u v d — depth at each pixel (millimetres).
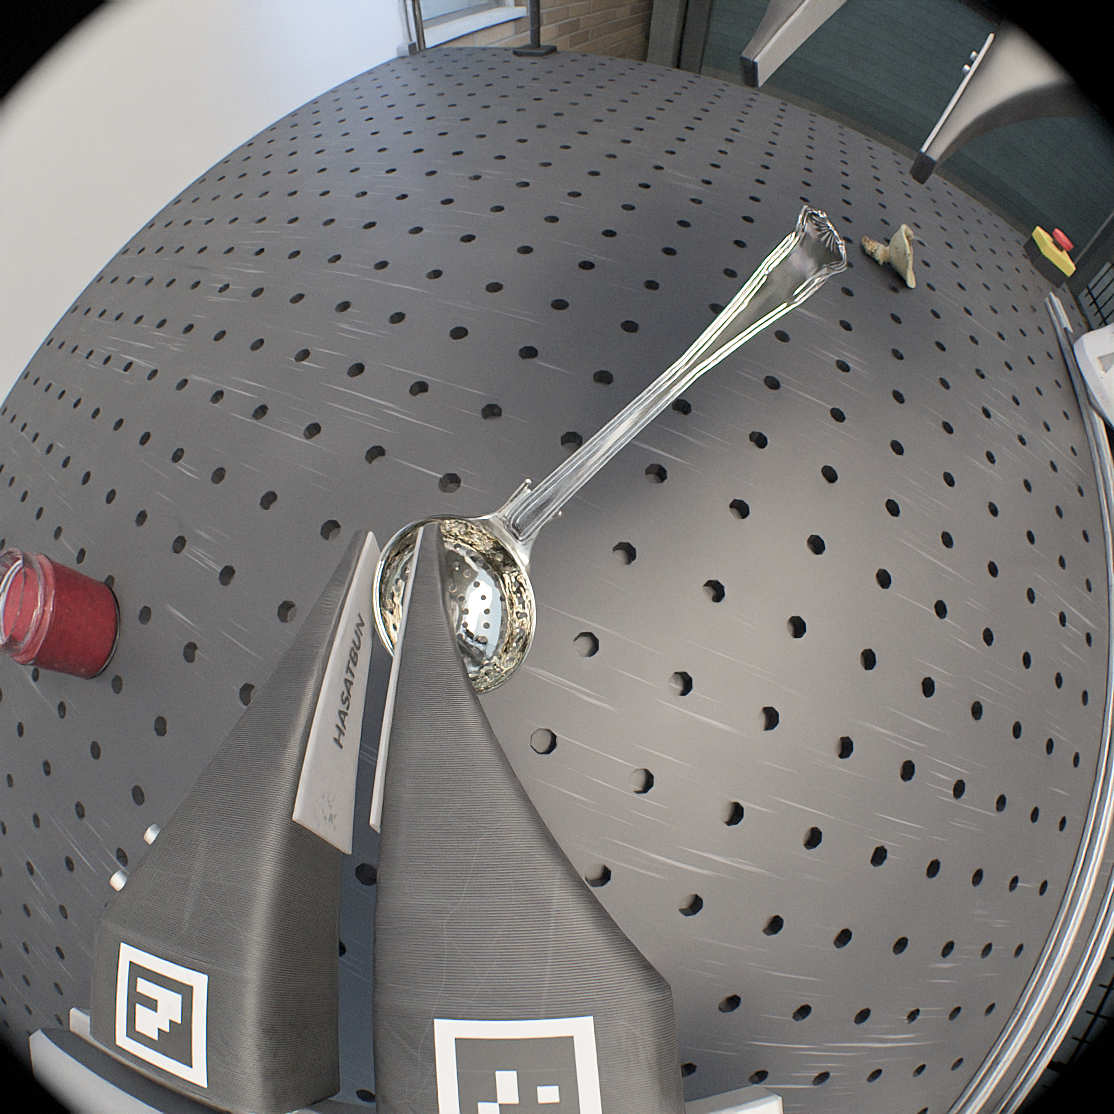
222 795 61
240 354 301
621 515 258
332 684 81
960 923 179
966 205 432
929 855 197
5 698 218
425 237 334
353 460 270
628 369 288
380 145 403
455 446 271
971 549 254
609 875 208
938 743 217
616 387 284
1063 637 233
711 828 210
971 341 318
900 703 226
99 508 265
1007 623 238
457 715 74
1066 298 385
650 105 440
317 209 360
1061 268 359
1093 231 1261
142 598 244
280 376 292
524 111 425
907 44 1126
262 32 318
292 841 59
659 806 215
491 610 132
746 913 196
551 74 484
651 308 306
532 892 53
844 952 183
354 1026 173
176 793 210
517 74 485
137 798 211
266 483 266
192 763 216
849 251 344
